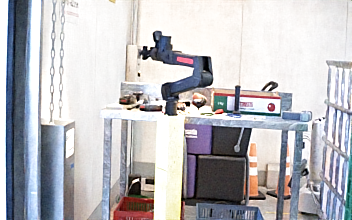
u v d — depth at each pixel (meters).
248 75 5.381
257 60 5.360
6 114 2.031
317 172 4.469
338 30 5.265
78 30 3.108
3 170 2.052
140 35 5.435
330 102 3.154
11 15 1.995
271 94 3.142
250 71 5.375
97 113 3.753
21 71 2.111
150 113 2.656
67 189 2.322
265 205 4.759
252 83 5.384
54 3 2.208
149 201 3.146
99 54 3.724
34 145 2.134
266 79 5.369
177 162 2.517
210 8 5.353
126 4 4.738
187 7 5.371
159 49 2.539
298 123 2.599
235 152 4.033
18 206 2.163
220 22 5.357
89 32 3.388
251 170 4.987
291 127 2.602
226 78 5.402
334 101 3.166
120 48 4.552
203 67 2.334
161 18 5.402
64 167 2.260
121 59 4.629
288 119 2.700
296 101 5.363
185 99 3.221
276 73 5.356
